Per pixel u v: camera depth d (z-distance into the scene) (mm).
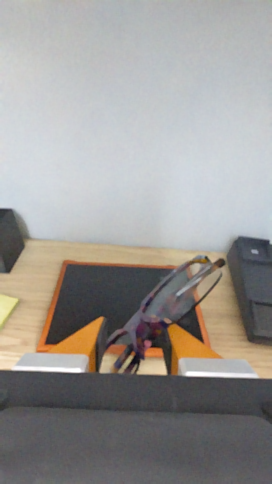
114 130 358
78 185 425
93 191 432
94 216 472
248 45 284
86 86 320
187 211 455
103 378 75
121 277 429
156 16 270
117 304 385
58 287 404
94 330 128
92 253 490
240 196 427
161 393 69
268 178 401
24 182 425
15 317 368
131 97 327
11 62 305
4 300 381
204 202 439
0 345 334
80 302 383
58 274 441
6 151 387
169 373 118
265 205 438
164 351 131
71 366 88
